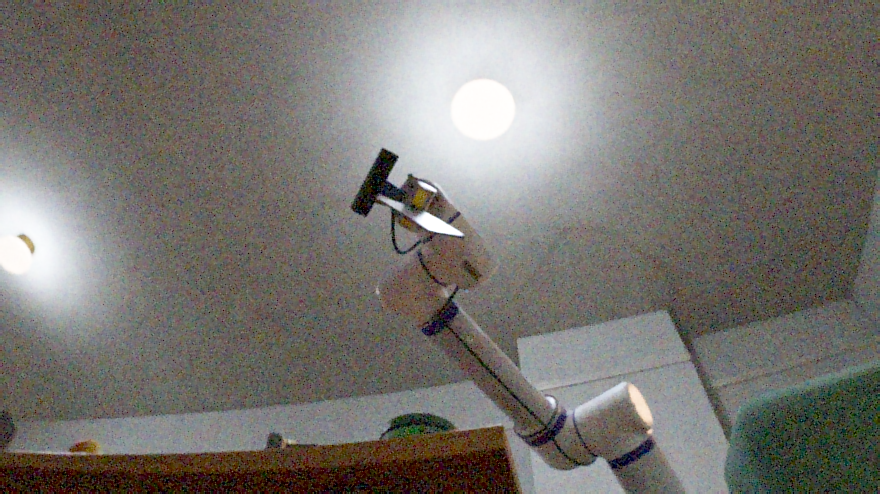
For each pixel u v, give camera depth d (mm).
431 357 3409
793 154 2551
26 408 4107
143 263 3068
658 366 2775
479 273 1011
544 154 2625
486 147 2615
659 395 2615
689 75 2362
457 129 2567
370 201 902
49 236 2977
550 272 3018
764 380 2804
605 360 2942
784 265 2957
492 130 2339
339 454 497
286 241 2948
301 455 506
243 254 3005
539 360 3090
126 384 3740
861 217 2745
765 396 477
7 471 579
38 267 3126
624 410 1091
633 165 2639
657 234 2861
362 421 3431
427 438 491
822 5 2097
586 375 2856
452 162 2664
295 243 2954
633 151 2596
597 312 3175
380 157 889
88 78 2408
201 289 3163
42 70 2368
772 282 3030
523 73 2403
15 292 3271
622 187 2710
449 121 2546
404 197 912
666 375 2714
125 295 3222
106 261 3071
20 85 2408
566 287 3075
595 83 2414
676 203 2750
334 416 3528
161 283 3150
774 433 430
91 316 3350
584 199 2757
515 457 2896
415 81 2440
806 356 2803
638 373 2787
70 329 3441
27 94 2440
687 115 2475
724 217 2786
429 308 1072
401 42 2338
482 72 2408
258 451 522
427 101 2493
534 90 2447
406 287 1056
